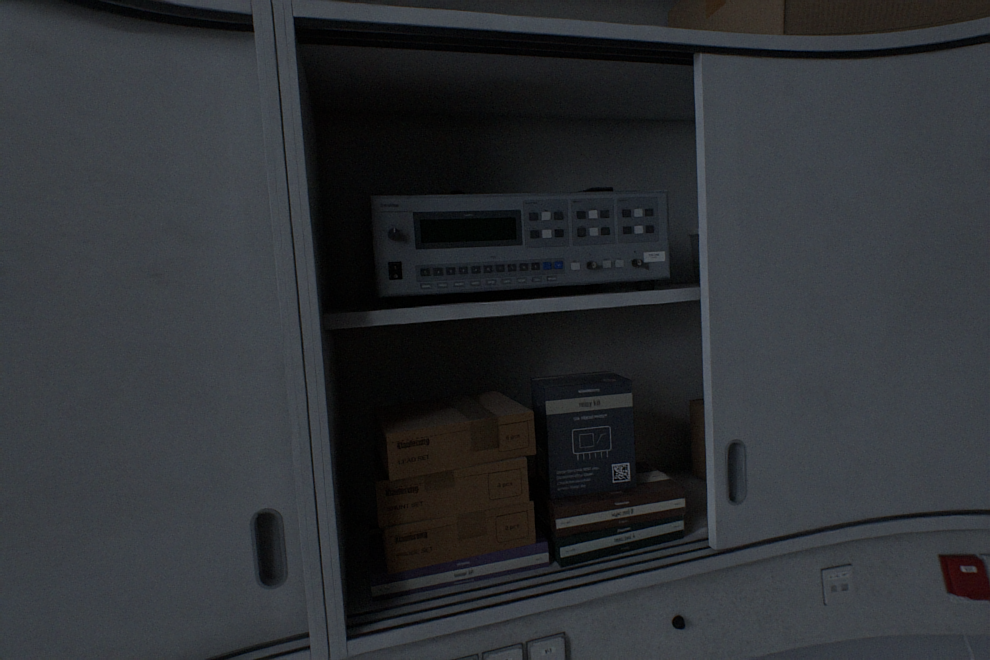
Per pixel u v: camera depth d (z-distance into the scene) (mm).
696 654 762
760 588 787
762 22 764
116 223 539
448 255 673
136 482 556
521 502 709
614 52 671
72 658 555
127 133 537
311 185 628
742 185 712
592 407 757
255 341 580
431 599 667
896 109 772
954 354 828
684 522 834
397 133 878
